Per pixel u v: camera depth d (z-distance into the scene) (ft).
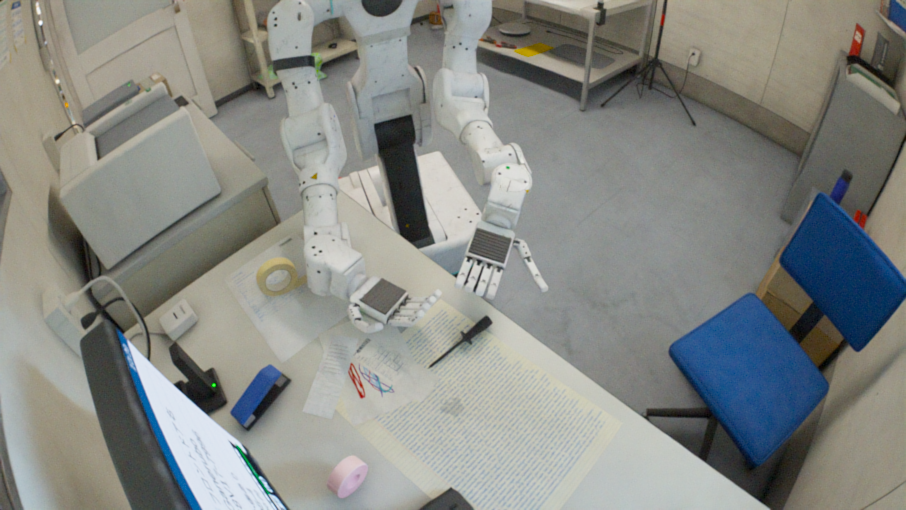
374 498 2.026
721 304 5.547
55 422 1.210
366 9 2.987
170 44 7.983
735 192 7.195
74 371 1.725
